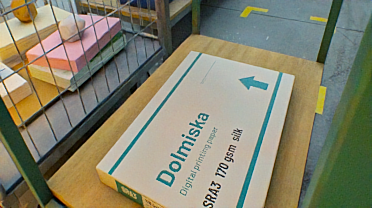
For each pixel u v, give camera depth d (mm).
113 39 943
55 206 509
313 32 1429
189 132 547
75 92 815
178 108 606
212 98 625
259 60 810
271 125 546
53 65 816
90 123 745
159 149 519
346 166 100
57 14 1061
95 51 864
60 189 515
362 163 95
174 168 482
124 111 675
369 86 82
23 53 953
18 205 683
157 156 506
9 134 413
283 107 584
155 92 726
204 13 1729
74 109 753
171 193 445
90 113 741
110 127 635
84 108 723
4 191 560
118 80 847
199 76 696
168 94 648
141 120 585
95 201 490
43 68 826
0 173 600
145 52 972
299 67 768
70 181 527
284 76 670
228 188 444
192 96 636
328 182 108
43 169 635
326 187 110
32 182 473
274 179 498
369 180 97
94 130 979
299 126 594
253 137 525
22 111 738
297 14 1616
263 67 780
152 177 471
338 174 103
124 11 1239
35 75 858
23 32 950
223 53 857
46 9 1115
